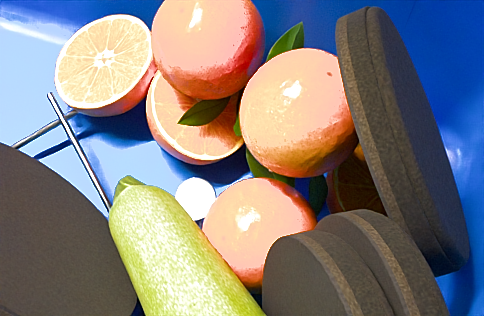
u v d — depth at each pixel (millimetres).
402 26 532
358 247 420
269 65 467
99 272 498
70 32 618
